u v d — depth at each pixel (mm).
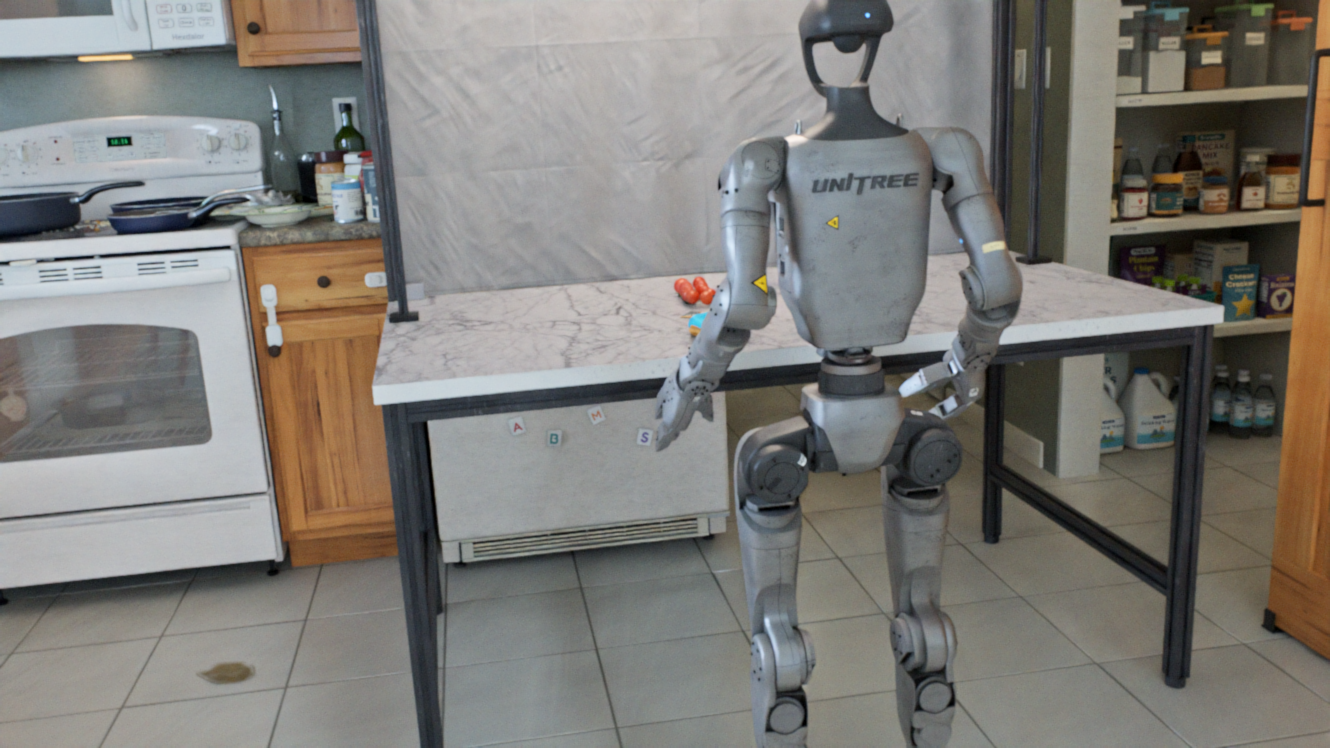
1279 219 3496
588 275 2706
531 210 2655
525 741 2208
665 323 2190
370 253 2857
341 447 2966
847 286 1558
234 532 2929
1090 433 3449
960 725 2184
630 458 2946
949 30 2731
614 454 2936
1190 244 3906
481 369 1897
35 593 3025
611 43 2603
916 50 2734
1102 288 2305
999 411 2930
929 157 1549
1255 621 2525
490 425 2866
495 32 2549
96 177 3196
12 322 2723
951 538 3066
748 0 2637
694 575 2919
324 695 2422
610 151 2659
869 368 1616
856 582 2828
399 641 2646
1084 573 2810
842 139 1515
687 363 1625
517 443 2888
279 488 2978
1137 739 2108
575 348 2016
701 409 1757
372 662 2553
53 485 2827
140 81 3258
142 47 2842
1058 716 2196
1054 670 2365
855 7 1474
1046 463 3538
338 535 3033
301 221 2988
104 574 2900
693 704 2308
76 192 3102
